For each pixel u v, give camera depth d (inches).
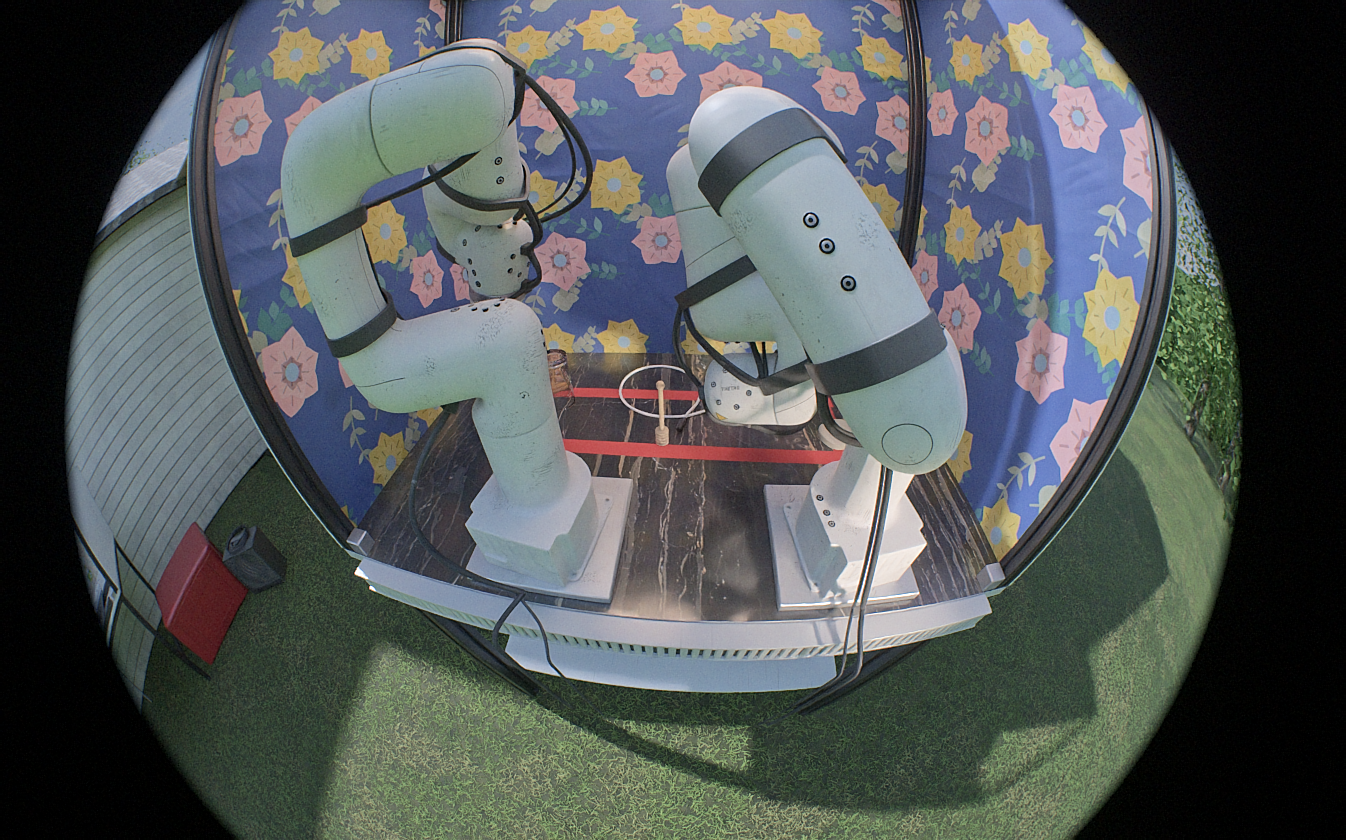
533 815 24.30
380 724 29.75
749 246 7.36
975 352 17.06
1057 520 8.99
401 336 9.58
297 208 4.92
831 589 13.13
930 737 26.79
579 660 34.56
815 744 30.91
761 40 15.48
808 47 15.12
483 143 6.70
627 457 22.12
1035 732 18.06
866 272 5.91
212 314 6.63
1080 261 7.15
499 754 30.60
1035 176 8.20
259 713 20.59
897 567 12.77
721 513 18.53
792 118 5.25
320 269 6.37
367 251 9.02
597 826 23.97
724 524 17.96
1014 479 13.34
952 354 7.78
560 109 8.10
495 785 26.90
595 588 14.73
